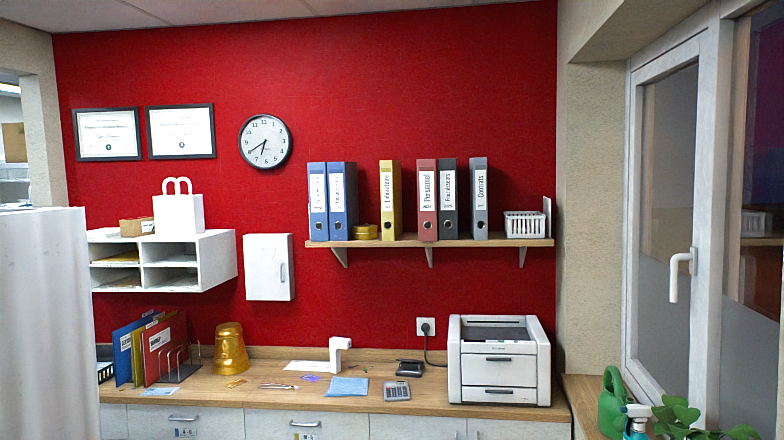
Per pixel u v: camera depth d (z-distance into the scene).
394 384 2.104
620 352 1.999
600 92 1.911
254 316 2.483
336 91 2.309
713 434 0.994
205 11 2.180
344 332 2.424
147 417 2.121
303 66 2.319
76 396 1.436
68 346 1.411
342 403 1.990
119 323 2.595
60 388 1.399
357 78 2.288
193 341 2.545
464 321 2.243
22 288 1.271
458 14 2.196
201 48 2.381
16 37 2.301
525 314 2.288
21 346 1.274
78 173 2.541
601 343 2.006
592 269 1.982
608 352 2.006
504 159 2.230
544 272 2.256
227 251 2.370
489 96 2.212
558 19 2.113
